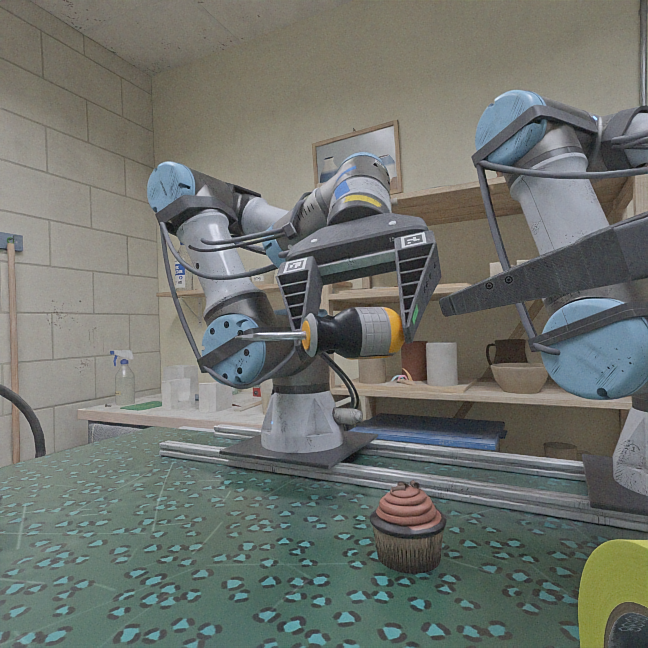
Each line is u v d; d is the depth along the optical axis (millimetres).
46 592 368
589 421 1588
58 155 2021
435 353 1448
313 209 508
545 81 1642
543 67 1644
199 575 383
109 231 2239
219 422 1546
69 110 2075
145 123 2461
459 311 277
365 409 1961
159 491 584
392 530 376
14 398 1091
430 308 1830
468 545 422
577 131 483
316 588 359
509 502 500
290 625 317
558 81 1623
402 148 1878
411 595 347
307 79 2075
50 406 1959
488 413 1735
